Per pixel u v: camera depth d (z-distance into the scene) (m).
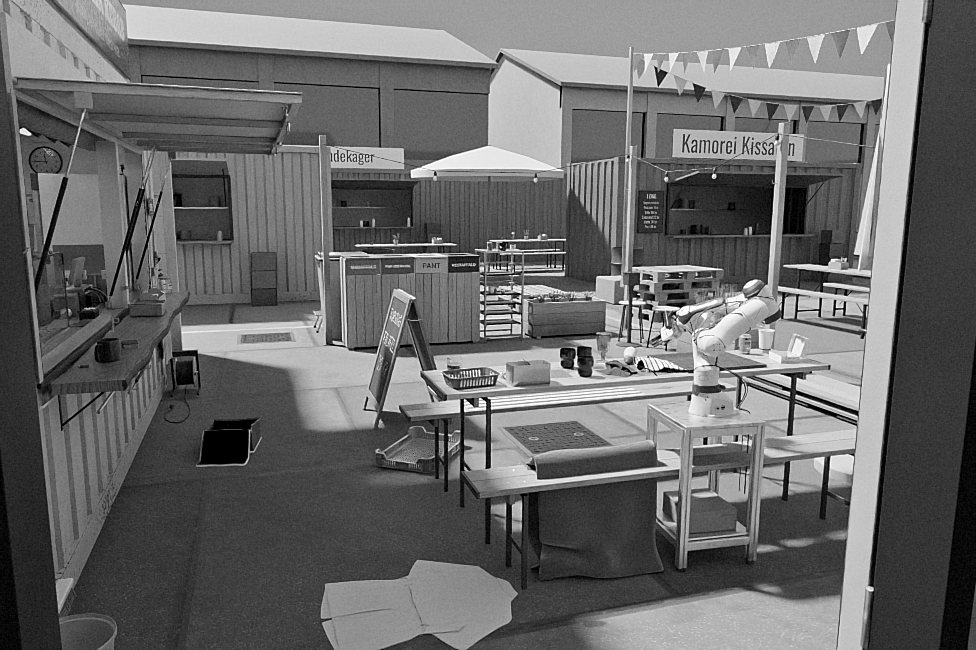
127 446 4.461
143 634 2.749
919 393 0.924
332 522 3.727
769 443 3.560
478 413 4.113
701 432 3.138
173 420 5.474
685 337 7.804
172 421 5.449
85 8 3.778
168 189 7.702
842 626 1.070
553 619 2.862
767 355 4.203
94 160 7.446
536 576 3.193
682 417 3.258
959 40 0.850
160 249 7.770
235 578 3.164
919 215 0.912
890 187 0.956
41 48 2.994
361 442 4.987
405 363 7.489
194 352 6.233
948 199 0.873
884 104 4.110
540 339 8.874
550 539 3.123
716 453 3.413
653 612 2.915
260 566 3.270
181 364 6.228
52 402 2.909
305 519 3.761
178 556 3.359
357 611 2.901
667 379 3.652
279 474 4.388
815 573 3.231
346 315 8.079
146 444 4.924
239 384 6.580
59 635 0.681
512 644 2.697
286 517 3.784
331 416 5.597
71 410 3.196
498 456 4.721
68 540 3.048
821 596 3.040
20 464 0.594
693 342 3.334
